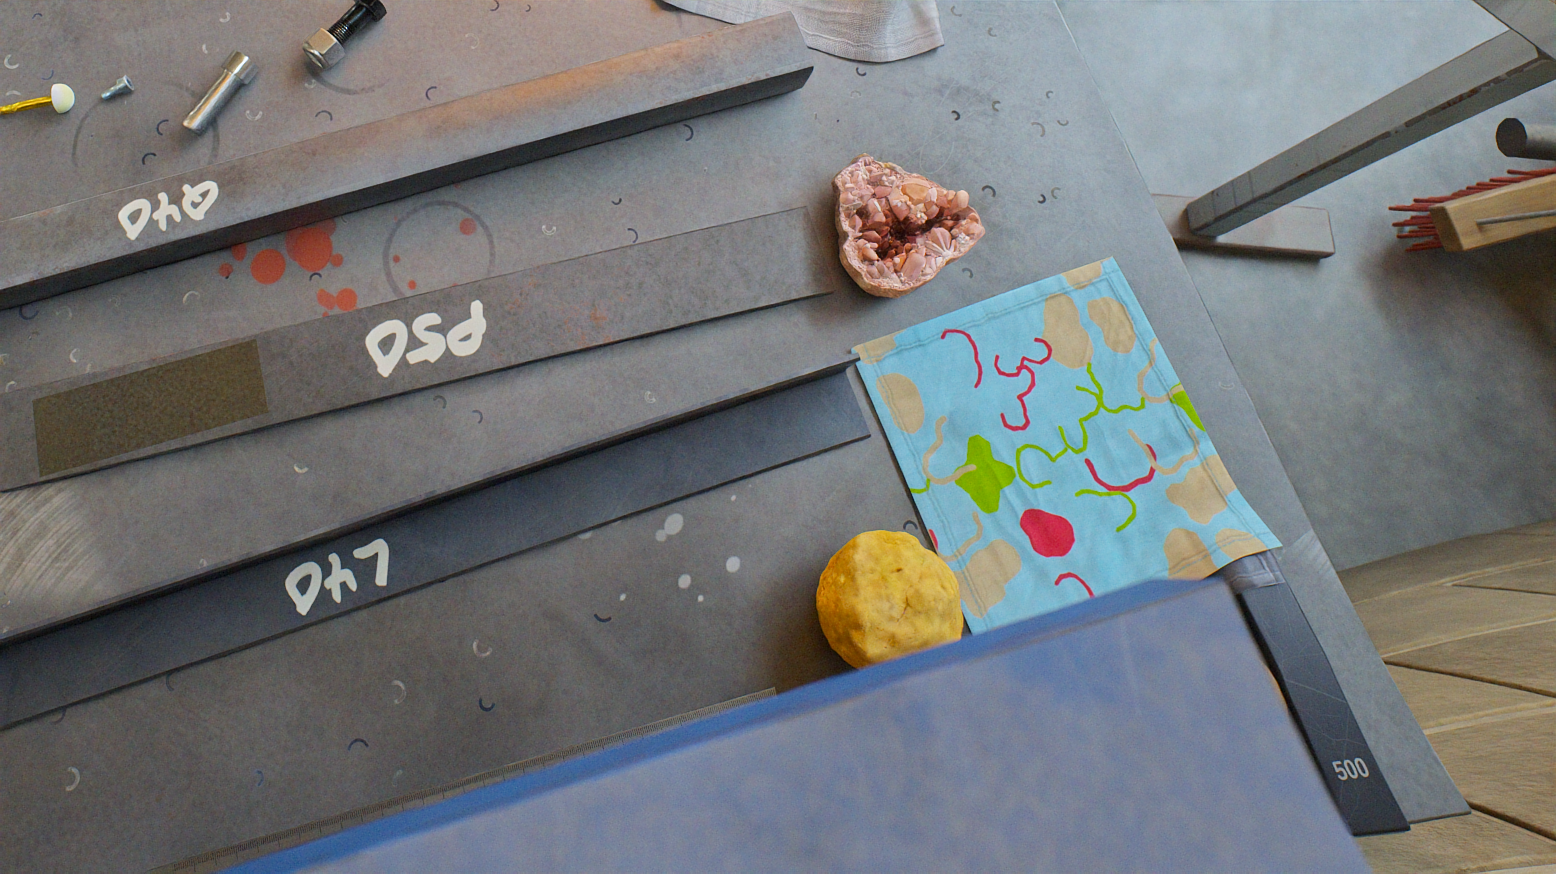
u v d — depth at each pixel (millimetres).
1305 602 650
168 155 746
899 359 697
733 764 231
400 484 671
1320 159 1309
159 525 663
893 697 236
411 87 764
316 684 633
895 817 228
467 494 664
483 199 735
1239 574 636
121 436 673
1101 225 731
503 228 728
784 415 682
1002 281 717
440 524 659
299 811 611
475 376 690
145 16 783
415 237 725
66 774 617
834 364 659
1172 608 242
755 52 731
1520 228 1491
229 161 704
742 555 658
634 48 775
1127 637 240
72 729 625
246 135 751
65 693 627
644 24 782
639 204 734
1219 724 234
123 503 667
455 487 633
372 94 762
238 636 638
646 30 780
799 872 224
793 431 679
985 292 714
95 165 743
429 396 689
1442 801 618
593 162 744
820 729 234
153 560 656
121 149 747
